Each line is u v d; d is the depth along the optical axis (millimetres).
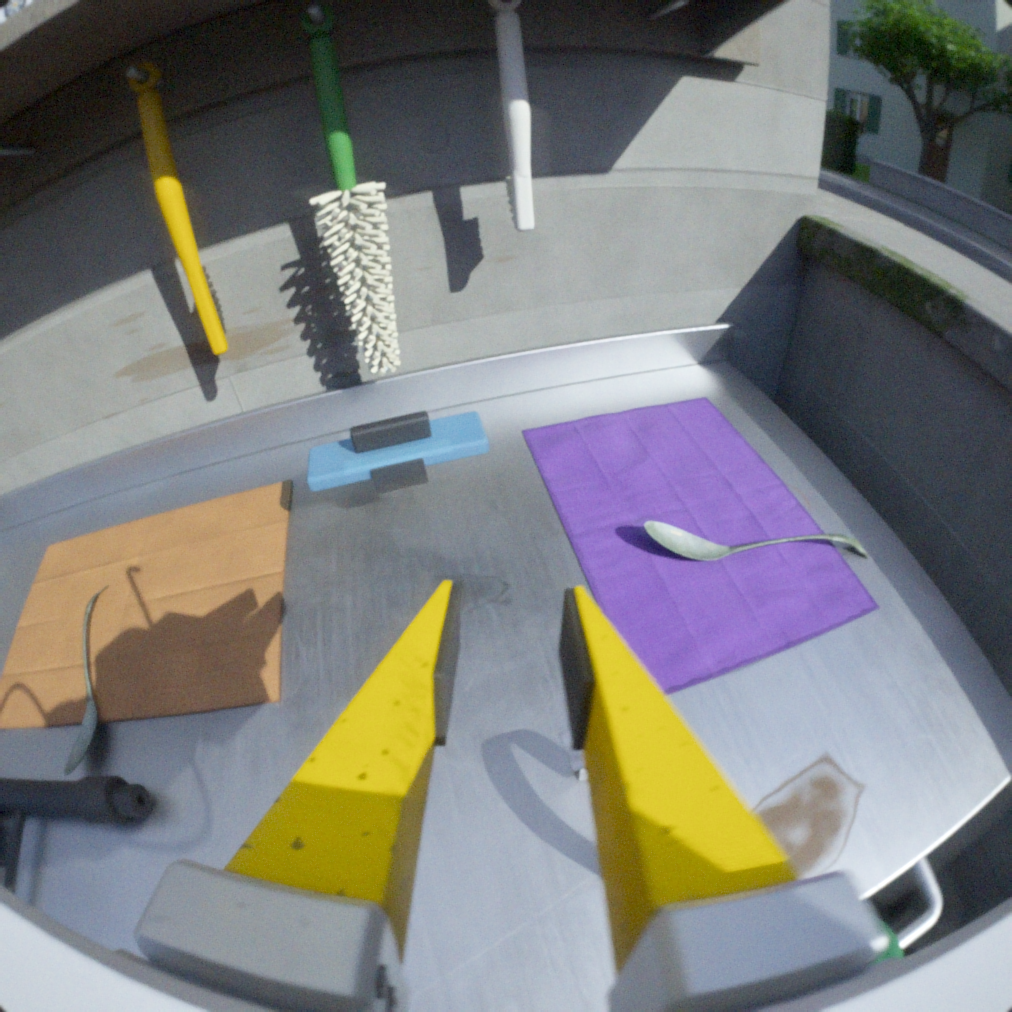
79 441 472
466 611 369
